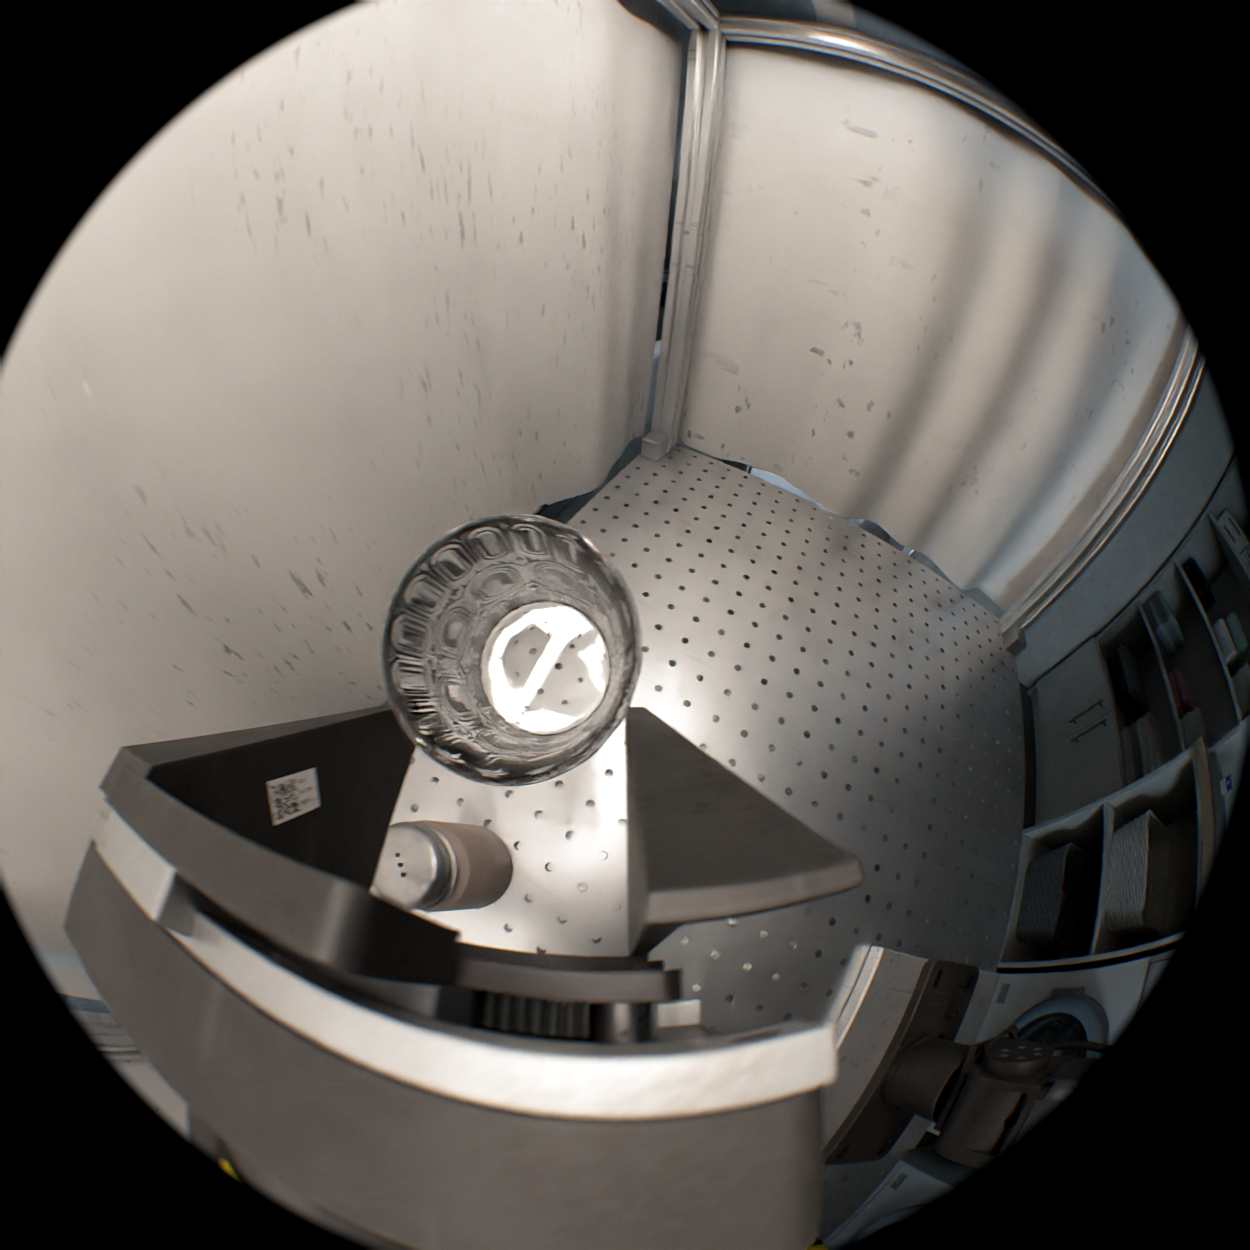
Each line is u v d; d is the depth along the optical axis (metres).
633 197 0.216
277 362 0.105
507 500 0.321
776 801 0.243
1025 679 1.128
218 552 0.114
